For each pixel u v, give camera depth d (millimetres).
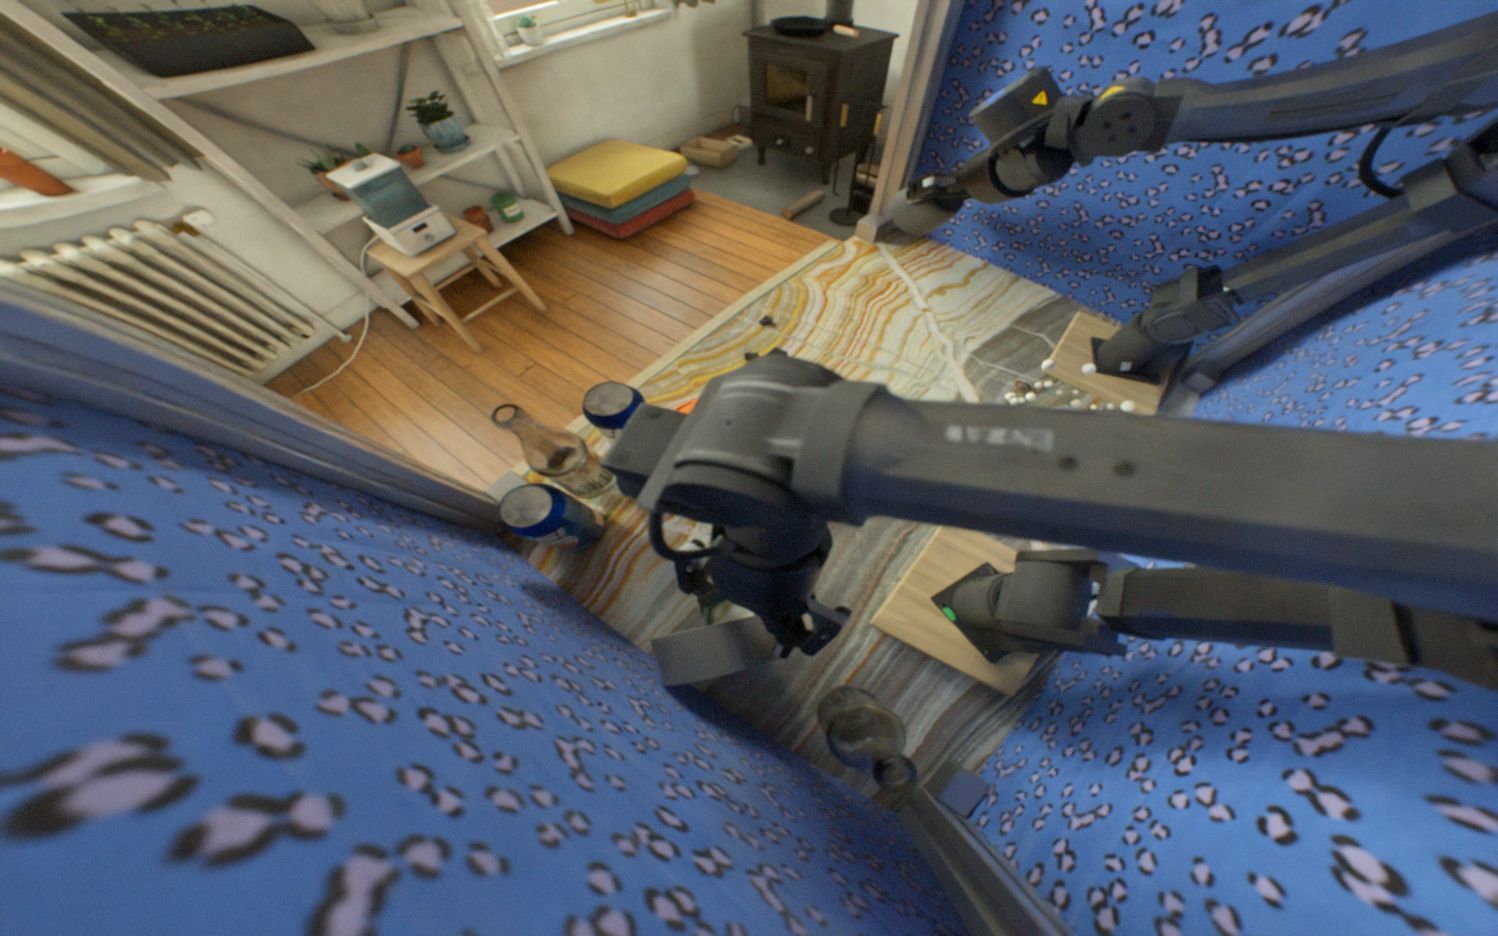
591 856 124
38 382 146
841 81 1589
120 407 166
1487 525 73
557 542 420
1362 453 88
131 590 103
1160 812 211
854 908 173
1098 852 219
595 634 384
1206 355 566
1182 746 234
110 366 157
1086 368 452
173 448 174
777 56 1585
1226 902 162
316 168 1168
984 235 661
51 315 140
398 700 141
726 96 2273
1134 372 576
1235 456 100
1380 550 79
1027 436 125
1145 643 340
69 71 846
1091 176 493
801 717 406
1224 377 551
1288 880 154
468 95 1378
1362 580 88
